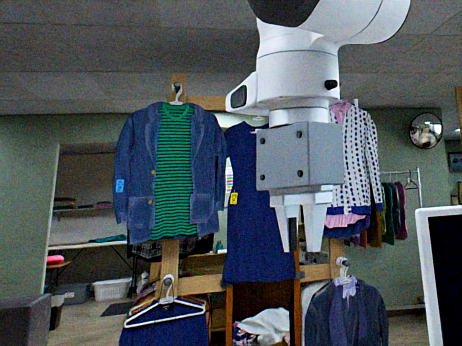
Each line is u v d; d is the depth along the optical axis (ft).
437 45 13.755
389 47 13.641
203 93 17.687
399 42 13.259
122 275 31.304
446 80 18.196
